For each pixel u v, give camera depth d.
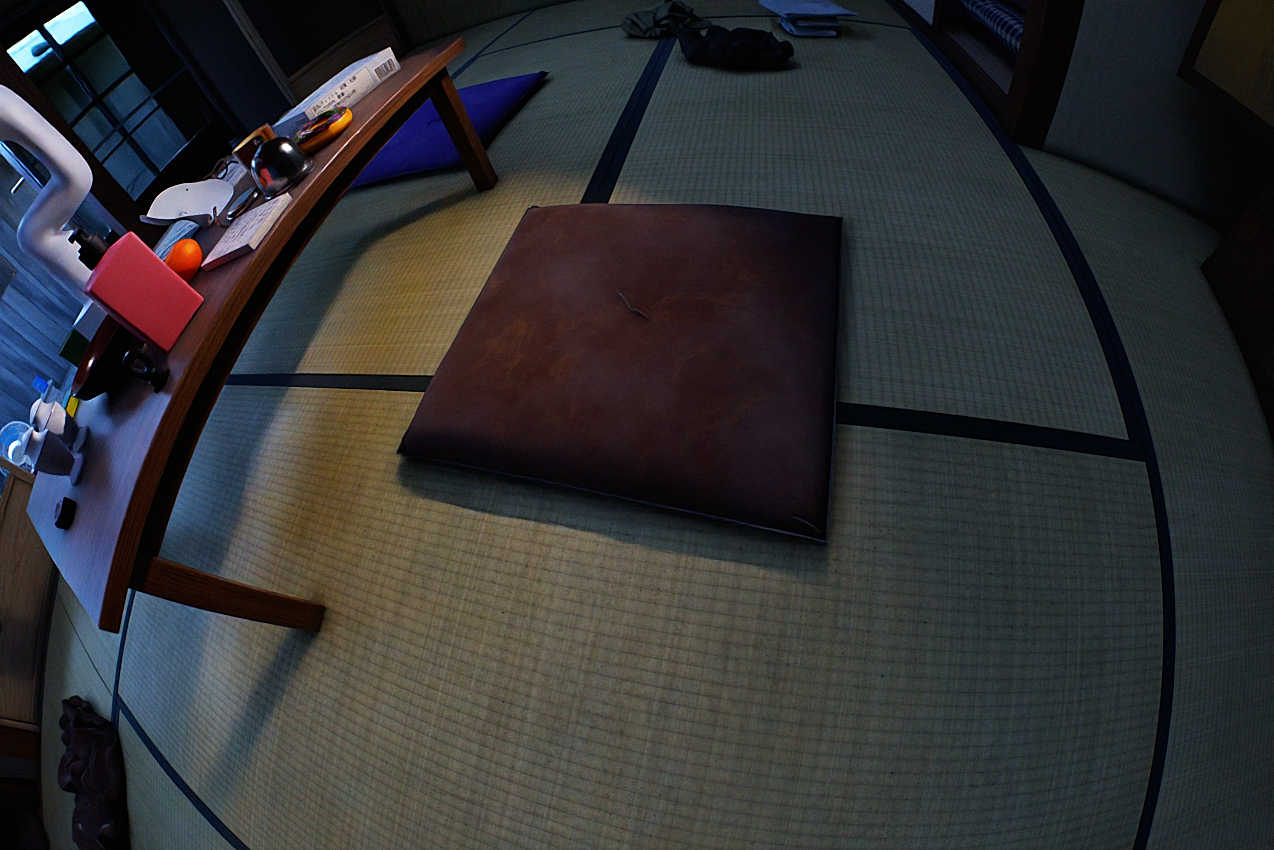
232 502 0.679
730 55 0.928
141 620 0.620
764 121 0.835
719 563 0.479
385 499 0.603
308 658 0.521
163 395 0.315
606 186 0.813
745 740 0.396
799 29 1.050
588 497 0.543
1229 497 0.313
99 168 0.743
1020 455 0.448
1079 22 0.357
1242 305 0.349
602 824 0.382
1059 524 0.402
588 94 1.053
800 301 0.536
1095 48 0.383
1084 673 0.325
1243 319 0.353
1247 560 0.265
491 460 0.547
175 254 0.383
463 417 0.554
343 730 0.469
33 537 0.721
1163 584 0.323
